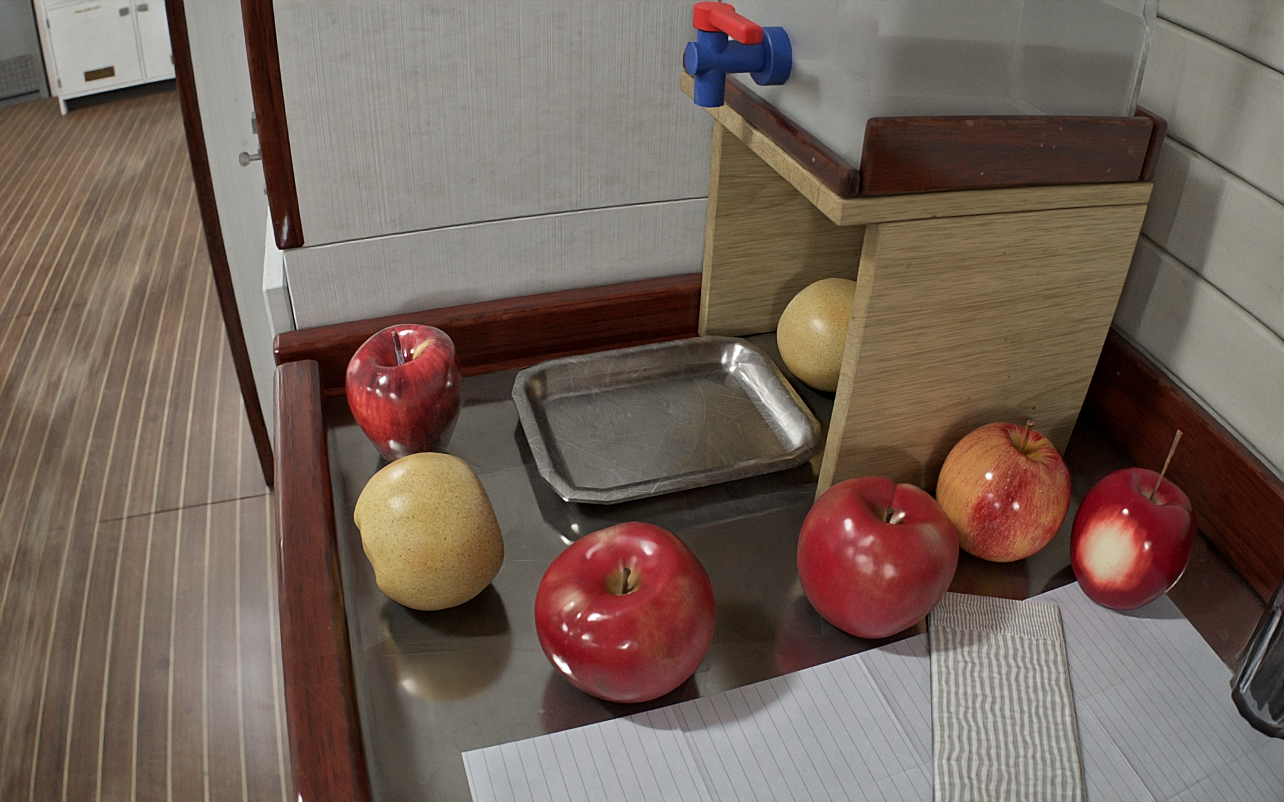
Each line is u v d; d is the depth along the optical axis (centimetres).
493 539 46.1
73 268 266.5
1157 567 45.1
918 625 48.6
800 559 47.1
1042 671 45.2
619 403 64.0
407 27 54.2
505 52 57.2
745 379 66.3
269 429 179.5
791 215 66.0
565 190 64.4
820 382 63.1
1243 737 41.1
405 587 44.7
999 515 48.3
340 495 55.9
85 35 381.3
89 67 391.2
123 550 170.5
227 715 141.8
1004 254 47.3
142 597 161.1
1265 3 42.3
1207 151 49.9
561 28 57.3
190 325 238.7
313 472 51.5
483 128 59.8
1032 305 50.3
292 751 37.1
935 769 40.8
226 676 148.3
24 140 372.3
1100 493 48.0
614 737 42.8
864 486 46.8
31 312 244.7
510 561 52.0
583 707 44.2
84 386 215.1
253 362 169.6
